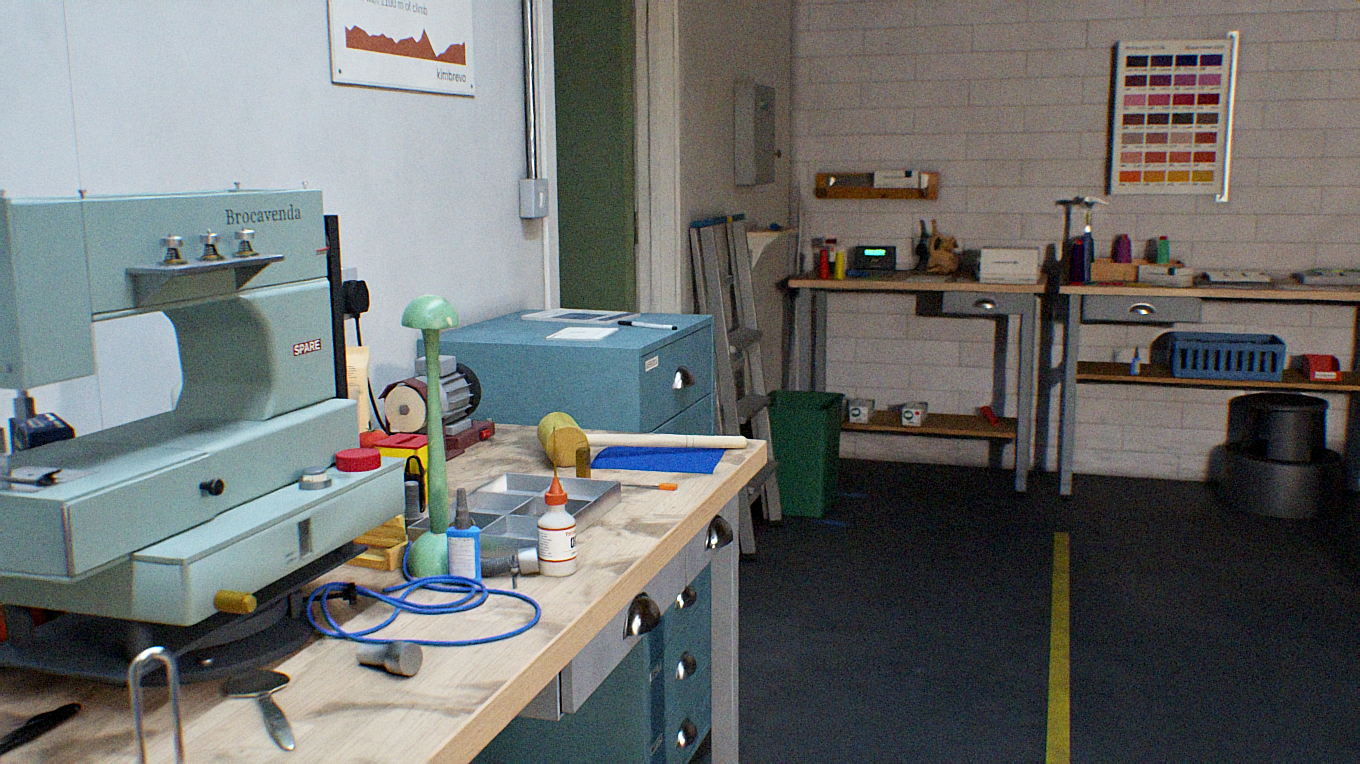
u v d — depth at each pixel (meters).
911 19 5.112
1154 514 4.616
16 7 1.415
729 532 1.884
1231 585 3.848
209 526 1.104
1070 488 4.790
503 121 2.639
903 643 3.411
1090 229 5.040
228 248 1.180
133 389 1.621
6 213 0.932
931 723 2.927
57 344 0.984
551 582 1.395
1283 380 4.581
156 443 1.148
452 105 2.419
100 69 1.541
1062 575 3.950
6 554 0.985
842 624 3.553
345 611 1.310
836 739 2.851
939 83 5.121
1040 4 4.952
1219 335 4.840
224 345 1.261
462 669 1.158
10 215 0.935
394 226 2.231
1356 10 4.624
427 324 1.363
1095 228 5.034
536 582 1.395
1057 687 3.118
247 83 1.816
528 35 2.696
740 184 4.480
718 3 4.177
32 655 1.085
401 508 1.347
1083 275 4.646
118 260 1.043
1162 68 4.782
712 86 4.153
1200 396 5.022
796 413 4.544
